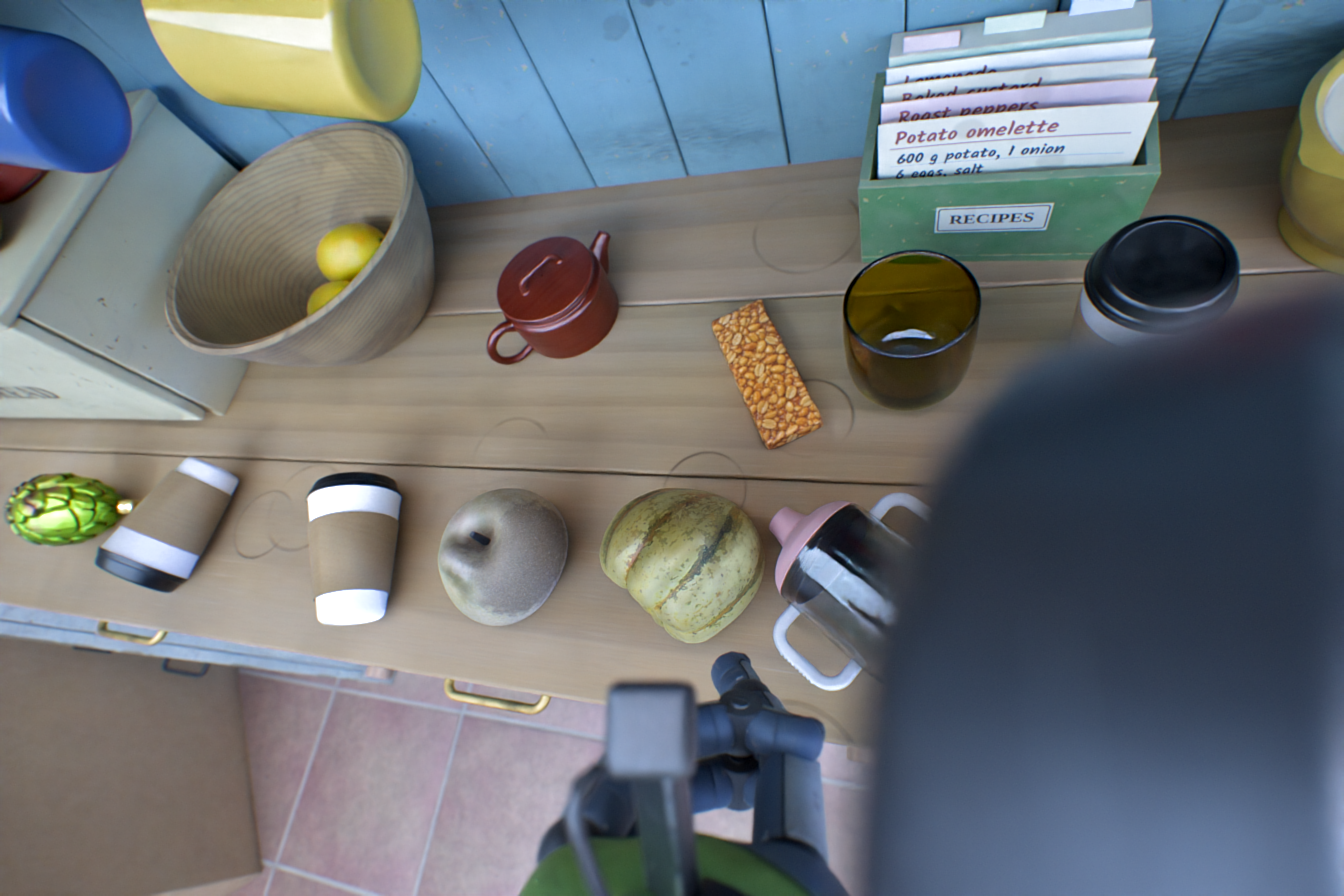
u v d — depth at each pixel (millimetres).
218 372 627
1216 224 425
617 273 562
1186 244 315
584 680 421
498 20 473
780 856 160
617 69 496
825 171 542
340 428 581
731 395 478
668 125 536
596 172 596
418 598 484
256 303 608
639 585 344
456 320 596
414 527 512
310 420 597
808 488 431
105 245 535
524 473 503
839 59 461
